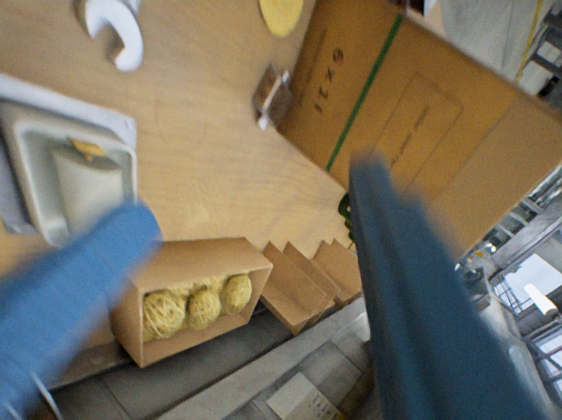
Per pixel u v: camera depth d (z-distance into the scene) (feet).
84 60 0.771
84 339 1.541
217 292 1.896
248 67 1.109
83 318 0.223
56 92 0.776
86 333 1.519
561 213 19.333
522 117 0.908
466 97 0.967
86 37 0.743
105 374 1.644
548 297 26.662
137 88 0.901
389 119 1.126
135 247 0.282
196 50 0.942
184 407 1.603
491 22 6.803
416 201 0.168
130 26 0.757
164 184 1.213
